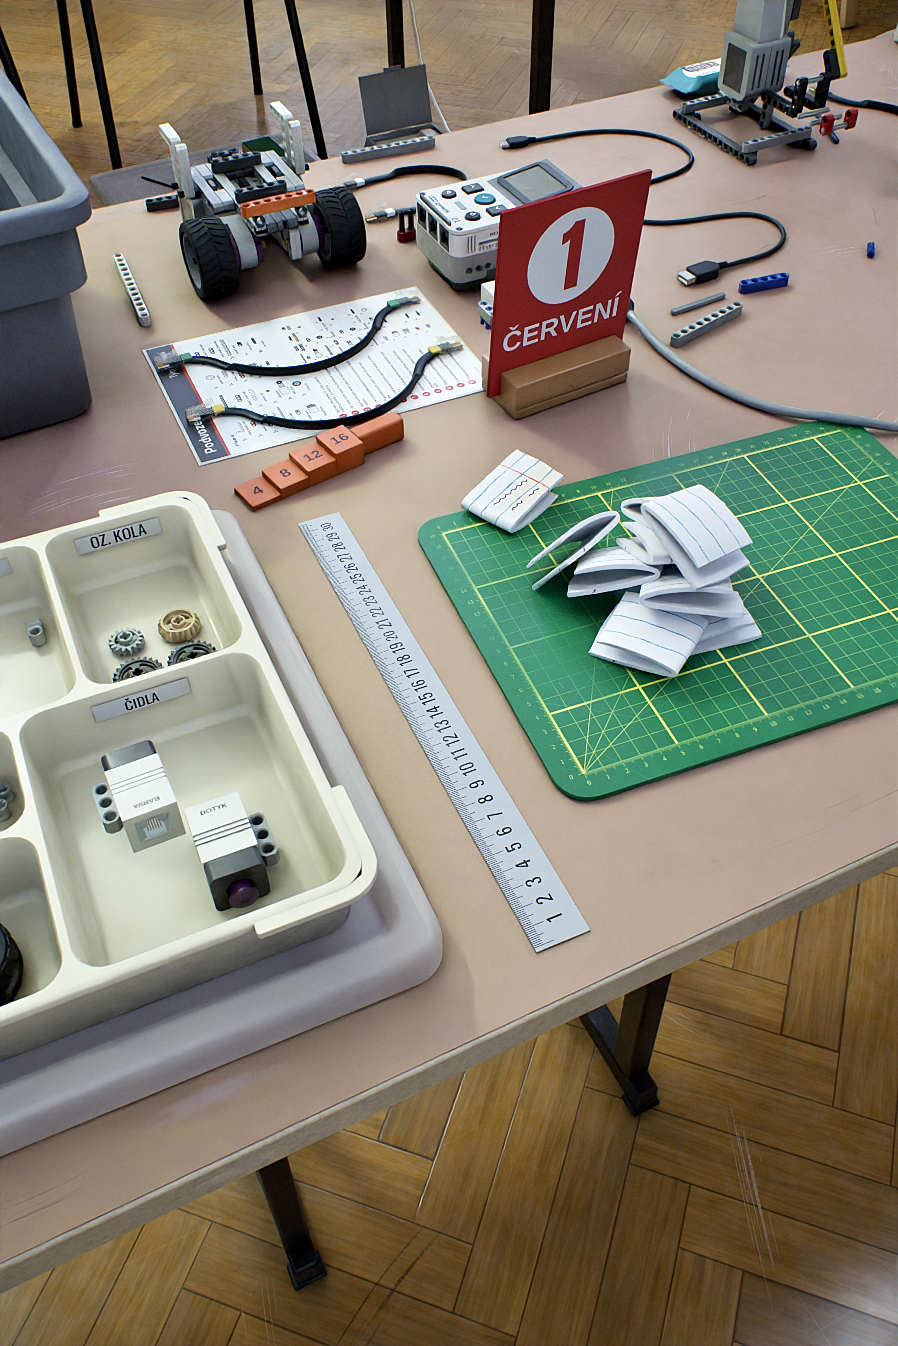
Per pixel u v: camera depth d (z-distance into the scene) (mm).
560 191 864
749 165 1019
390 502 708
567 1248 1091
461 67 3100
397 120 2679
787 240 925
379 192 996
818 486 706
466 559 666
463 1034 473
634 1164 1142
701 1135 1160
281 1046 471
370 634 629
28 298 690
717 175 1007
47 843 480
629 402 776
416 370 800
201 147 2782
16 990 468
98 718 542
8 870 492
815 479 711
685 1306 1056
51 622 616
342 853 477
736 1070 1205
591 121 1089
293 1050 469
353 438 727
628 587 648
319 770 502
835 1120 1168
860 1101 1181
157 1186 434
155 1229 1108
